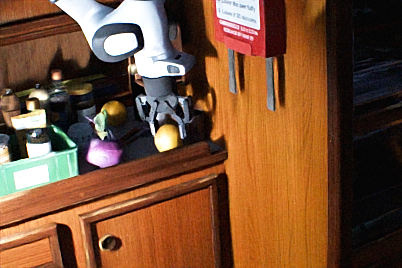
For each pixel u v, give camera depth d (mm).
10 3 1860
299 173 1505
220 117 1745
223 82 1691
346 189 1392
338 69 1298
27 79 2220
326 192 1436
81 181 1580
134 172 1640
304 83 1413
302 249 1565
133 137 1876
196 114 1811
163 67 1622
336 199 1395
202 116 1778
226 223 1841
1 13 1856
